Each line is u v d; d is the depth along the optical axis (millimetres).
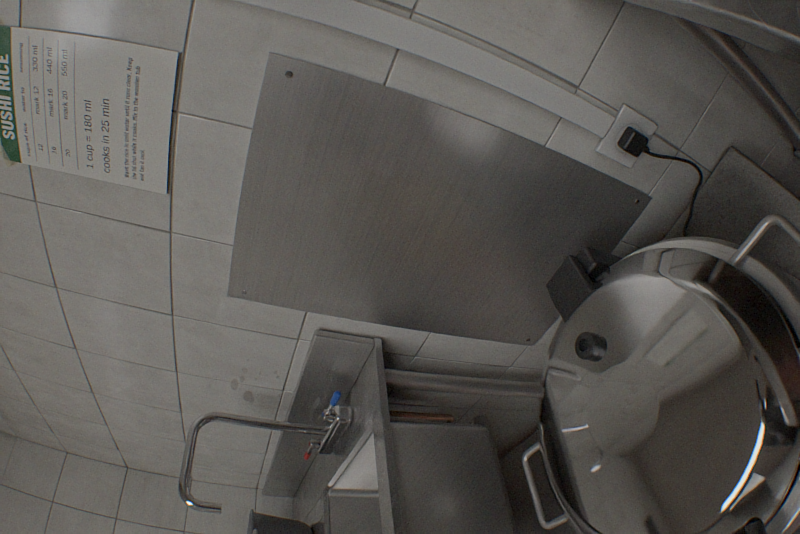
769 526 224
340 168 535
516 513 1097
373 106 483
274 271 639
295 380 860
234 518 1211
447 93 489
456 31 438
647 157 581
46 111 406
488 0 415
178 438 1019
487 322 789
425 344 822
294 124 485
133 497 1104
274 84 448
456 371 906
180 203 541
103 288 624
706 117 537
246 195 542
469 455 685
